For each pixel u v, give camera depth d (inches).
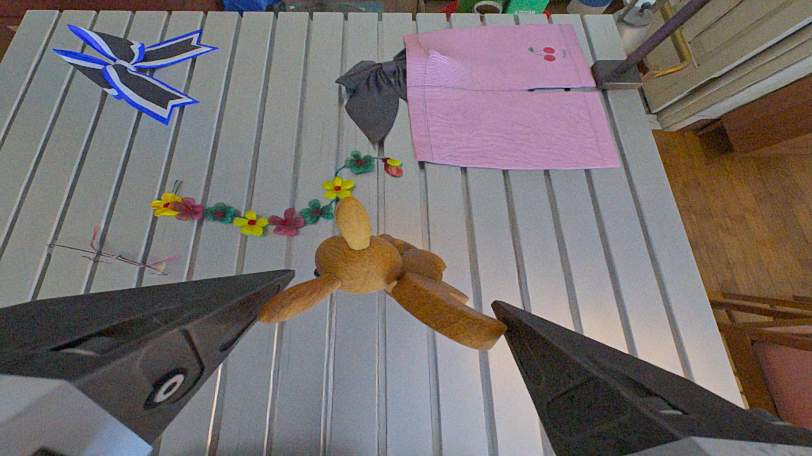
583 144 11.61
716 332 9.63
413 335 9.38
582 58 12.98
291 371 8.98
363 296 9.72
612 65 12.44
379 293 10.21
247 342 9.20
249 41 12.98
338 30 13.30
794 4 33.61
